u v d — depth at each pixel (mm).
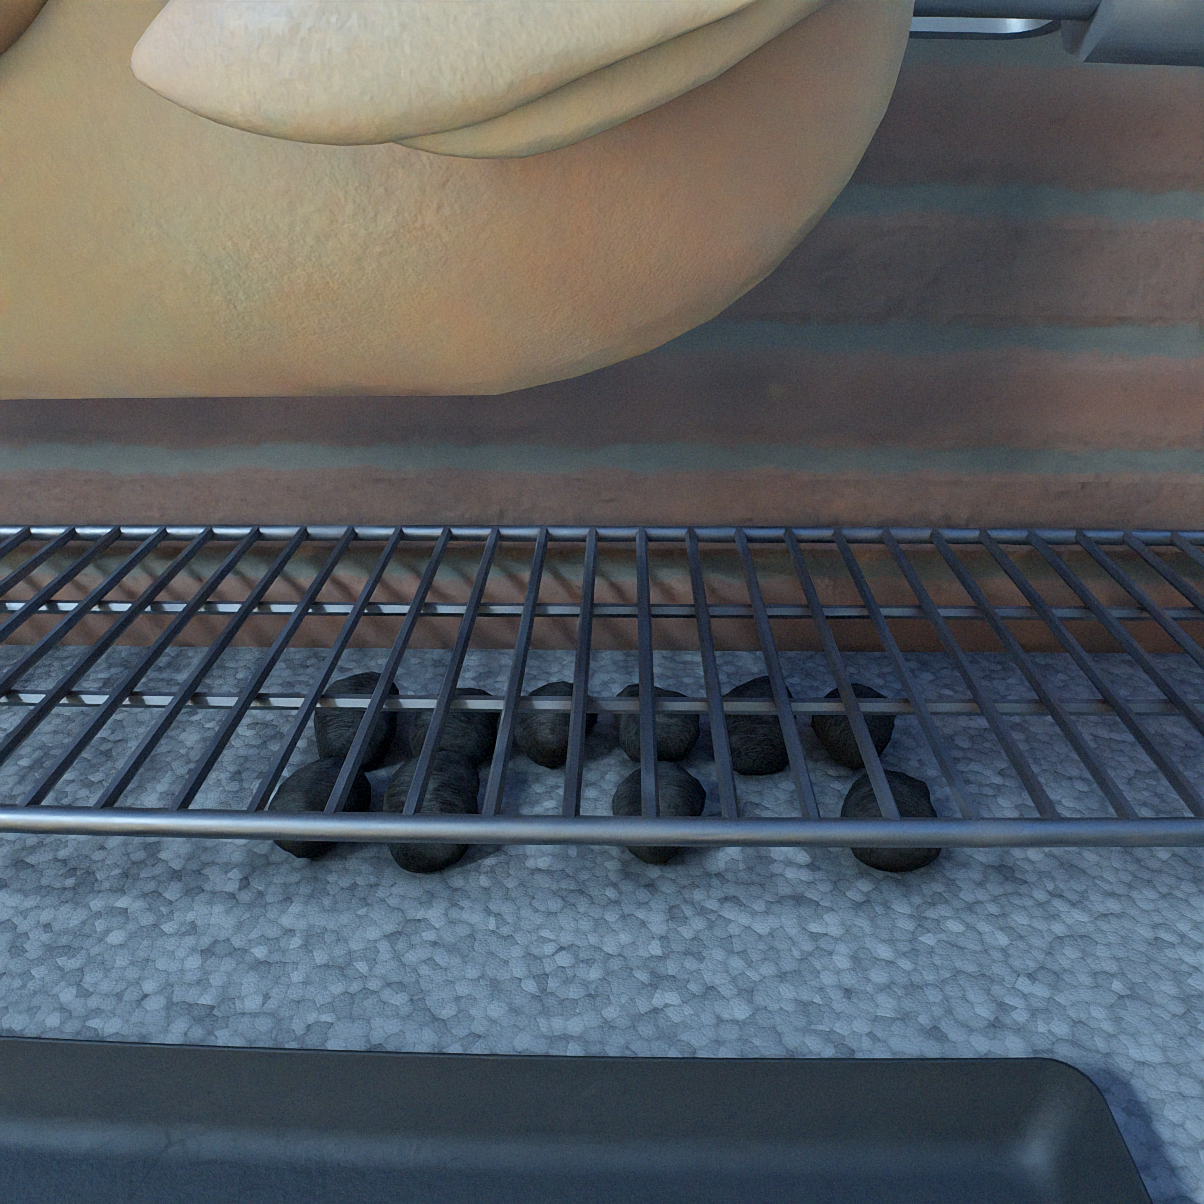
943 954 310
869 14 119
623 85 86
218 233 113
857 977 302
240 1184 241
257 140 106
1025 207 381
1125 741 412
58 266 117
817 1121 245
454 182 110
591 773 396
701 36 85
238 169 108
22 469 445
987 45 357
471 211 113
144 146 106
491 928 321
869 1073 242
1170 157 373
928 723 298
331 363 135
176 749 410
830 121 125
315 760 404
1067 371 414
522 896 334
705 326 407
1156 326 404
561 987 300
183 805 266
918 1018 288
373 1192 239
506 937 318
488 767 399
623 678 460
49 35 99
